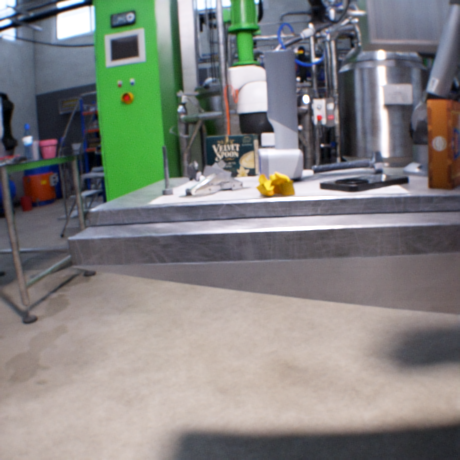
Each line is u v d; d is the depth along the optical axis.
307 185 0.683
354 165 0.825
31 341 2.069
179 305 2.488
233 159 0.874
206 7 3.814
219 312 2.353
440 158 0.567
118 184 3.071
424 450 1.144
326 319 2.162
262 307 2.382
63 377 1.719
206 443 1.295
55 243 4.372
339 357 1.776
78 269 3.348
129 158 3.011
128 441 1.309
